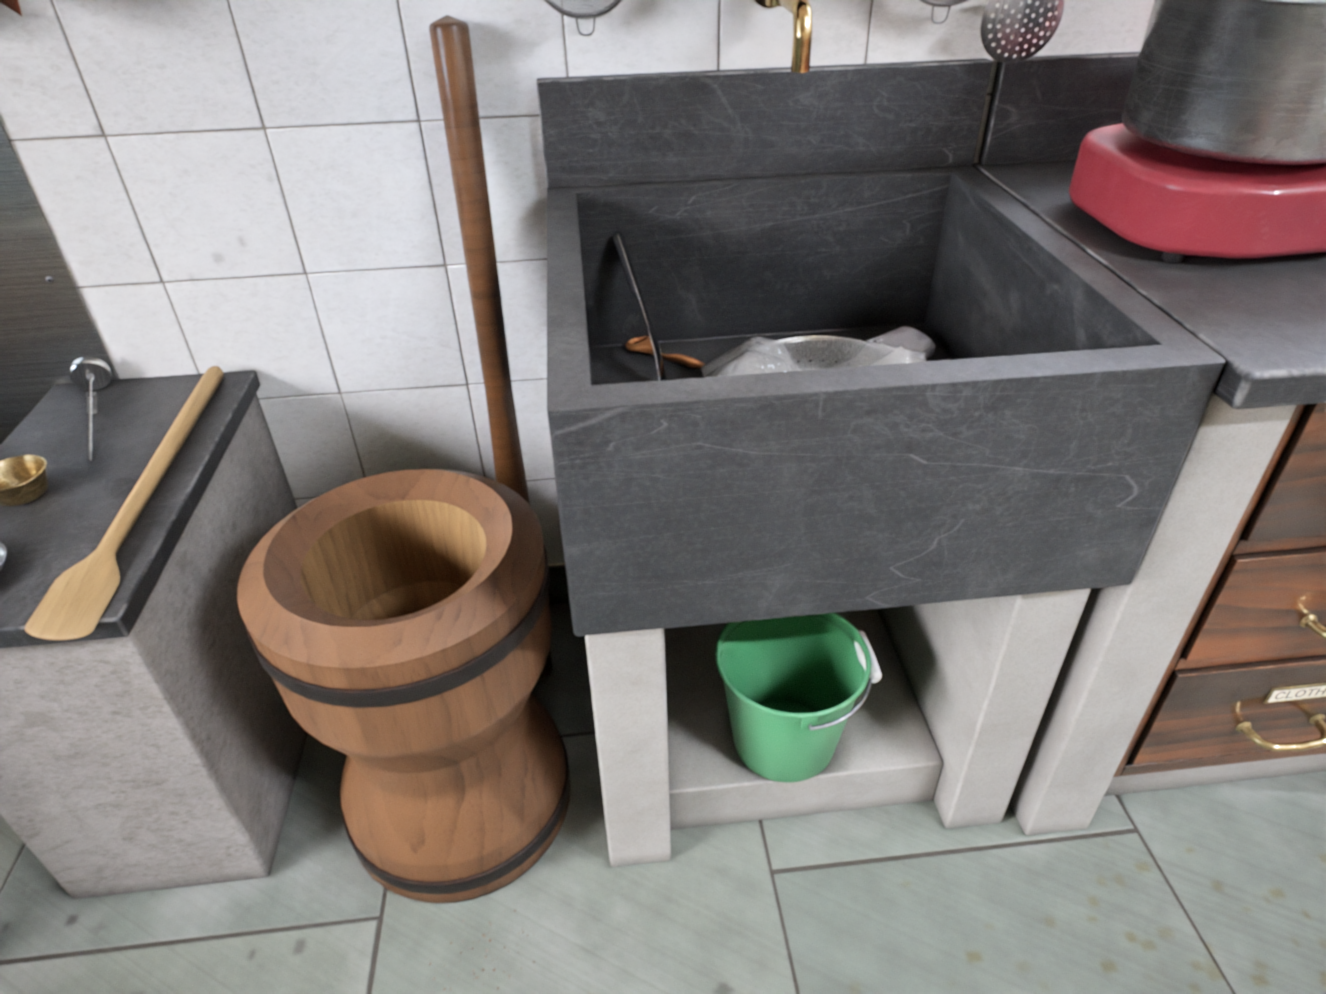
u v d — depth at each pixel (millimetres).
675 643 1492
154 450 1171
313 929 1211
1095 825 1315
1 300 1238
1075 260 976
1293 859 1266
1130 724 1153
